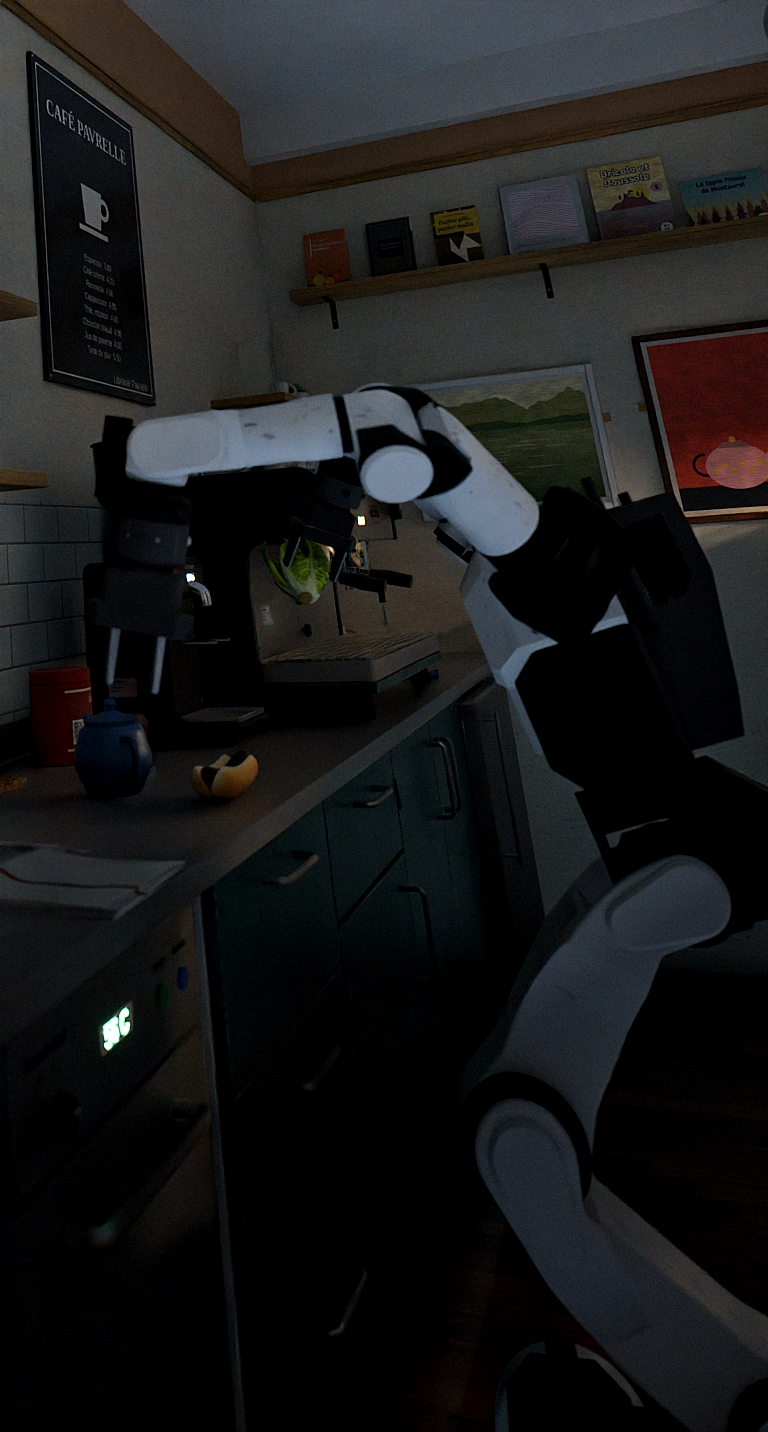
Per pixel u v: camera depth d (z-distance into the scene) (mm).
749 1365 1258
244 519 2505
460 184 4100
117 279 3025
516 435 3790
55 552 2440
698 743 1416
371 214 4213
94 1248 985
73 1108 1012
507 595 1374
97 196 3017
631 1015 1371
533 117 4051
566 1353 1462
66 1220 1011
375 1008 1833
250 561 2513
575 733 1432
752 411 3517
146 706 2198
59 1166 1027
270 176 4427
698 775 1434
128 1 3544
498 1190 1334
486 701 3045
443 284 4018
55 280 2691
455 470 1274
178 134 3726
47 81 2878
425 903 2099
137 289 3136
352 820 1924
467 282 3999
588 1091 1368
